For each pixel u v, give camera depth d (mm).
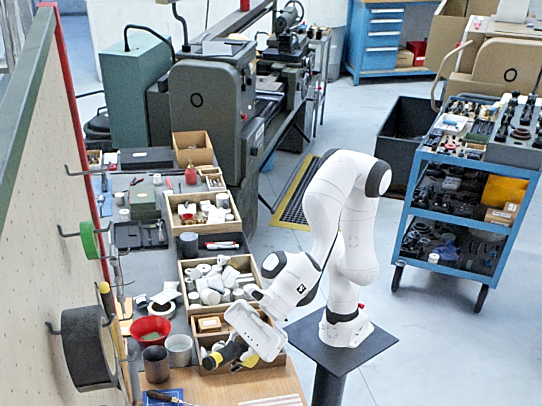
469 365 3225
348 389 3075
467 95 3726
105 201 2769
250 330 1470
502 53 3535
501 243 3659
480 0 4677
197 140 3215
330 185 1475
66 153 1104
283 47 4232
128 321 2073
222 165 3426
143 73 3314
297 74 4276
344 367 1993
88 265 1239
